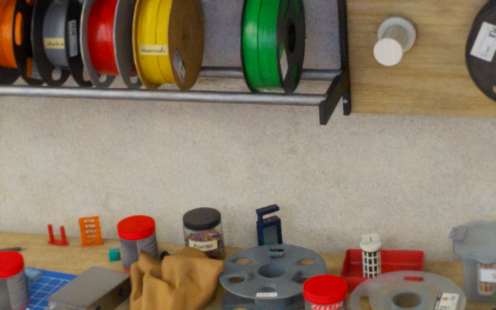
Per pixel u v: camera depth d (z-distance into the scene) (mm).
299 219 2483
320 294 2137
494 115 2252
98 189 2588
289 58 2174
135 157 2529
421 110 2288
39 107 2543
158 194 2551
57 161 2587
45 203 2641
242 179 2481
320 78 2252
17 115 2566
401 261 2390
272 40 2095
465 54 2129
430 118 2312
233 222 2529
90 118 2520
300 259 2315
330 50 2311
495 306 2235
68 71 2365
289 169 2441
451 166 2342
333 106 2182
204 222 2421
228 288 2240
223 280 2268
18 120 2571
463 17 2191
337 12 2275
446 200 2375
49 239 2616
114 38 2169
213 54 2382
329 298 2132
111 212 2603
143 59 2182
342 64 2278
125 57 2222
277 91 2377
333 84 2200
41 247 2586
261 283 2247
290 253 2340
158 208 2566
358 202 2430
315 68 2335
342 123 2367
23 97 2543
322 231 2480
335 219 2460
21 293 2344
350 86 2307
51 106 2534
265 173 2460
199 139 2469
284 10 2135
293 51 2194
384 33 2193
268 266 2315
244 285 2245
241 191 2493
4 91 2310
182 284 2255
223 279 2271
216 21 2350
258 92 2176
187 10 2230
